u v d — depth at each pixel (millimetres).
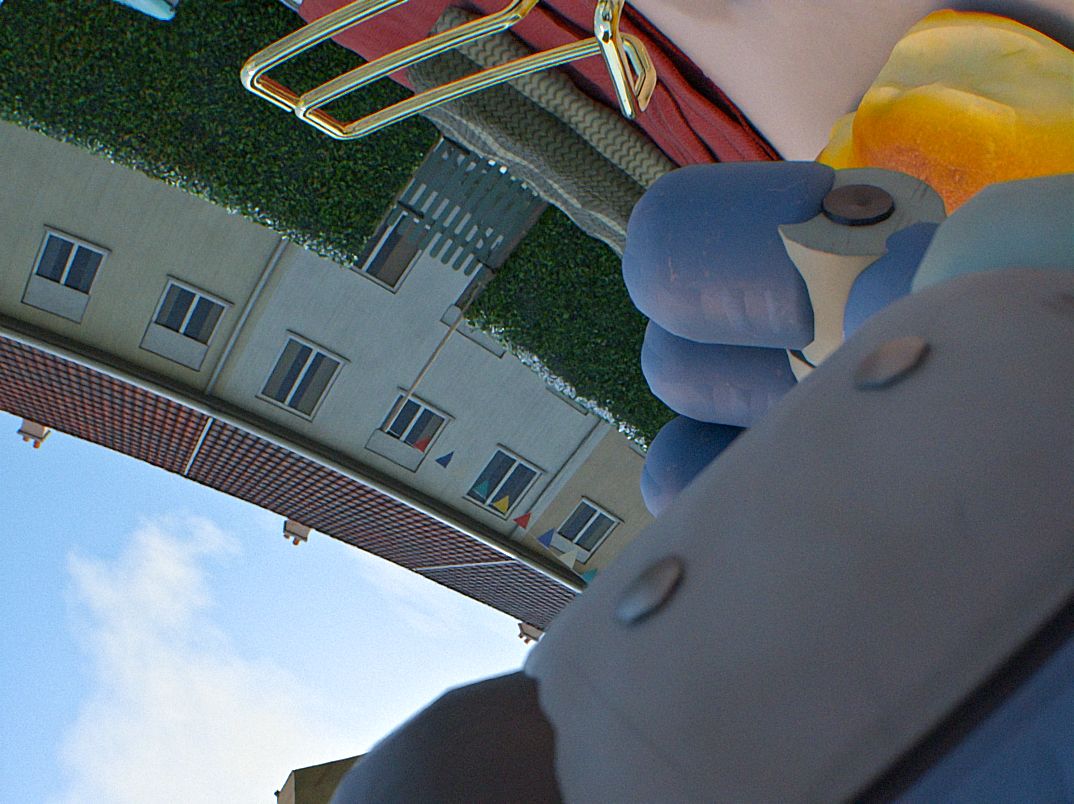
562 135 218
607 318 5223
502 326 5099
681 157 217
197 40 2599
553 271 4758
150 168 3252
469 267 4802
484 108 210
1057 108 55
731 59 132
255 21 2612
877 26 80
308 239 4101
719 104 165
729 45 124
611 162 229
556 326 5184
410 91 3363
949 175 76
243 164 3464
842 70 105
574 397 5836
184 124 3062
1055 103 55
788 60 115
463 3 172
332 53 2993
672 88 164
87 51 2360
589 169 233
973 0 57
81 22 2174
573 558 5485
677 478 67
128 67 2574
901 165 82
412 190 4155
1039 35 50
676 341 54
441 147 3920
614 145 221
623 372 5682
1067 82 52
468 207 4377
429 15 204
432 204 4289
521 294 4872
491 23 96
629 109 115
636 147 222
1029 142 61
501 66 118
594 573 5388
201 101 2964
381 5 81
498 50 183
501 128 219
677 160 225
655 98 174
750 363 53
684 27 127
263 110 3176
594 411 6050
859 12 79
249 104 3105
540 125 214
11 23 1952
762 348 51
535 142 223
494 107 209
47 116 2617
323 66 3046
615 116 210
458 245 4624
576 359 5466
